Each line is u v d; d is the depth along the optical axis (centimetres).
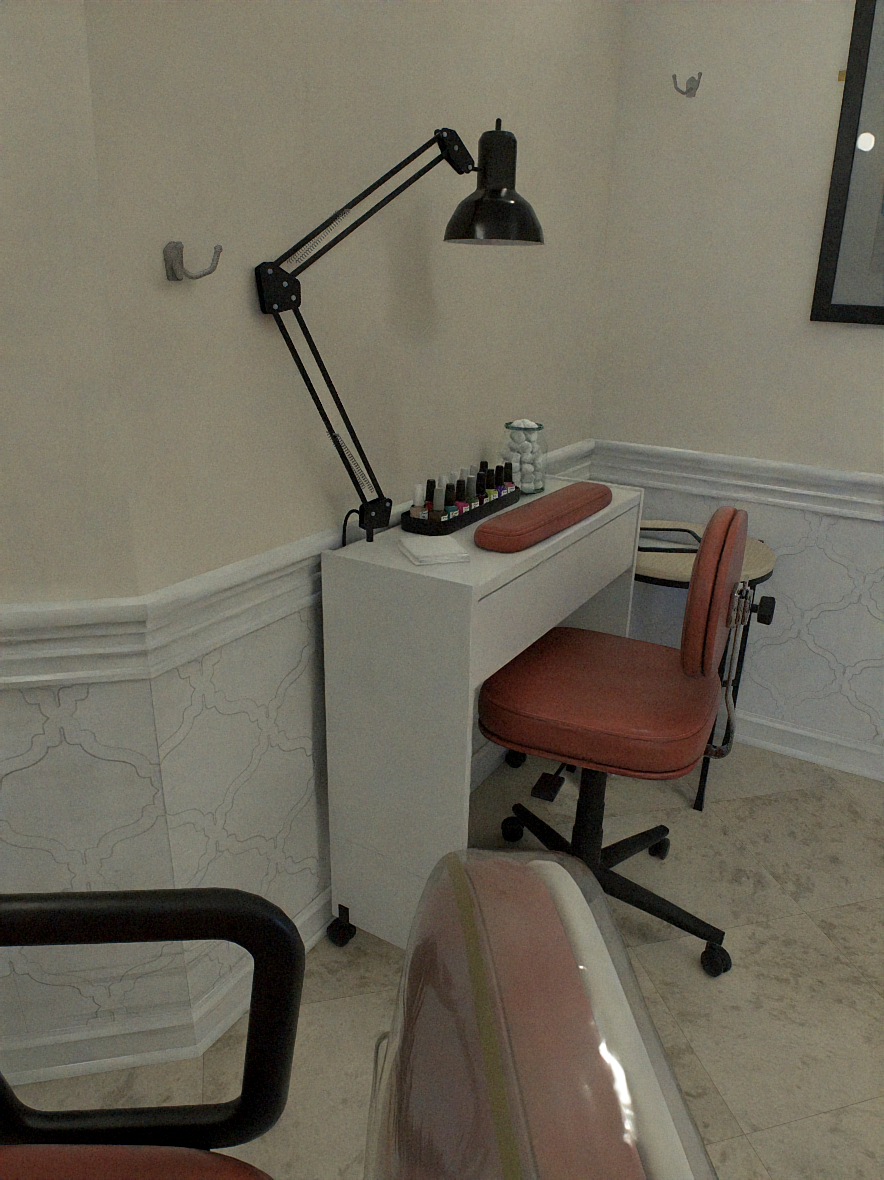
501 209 123.1
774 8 179.1
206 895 63.4
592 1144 30.5
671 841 189.9
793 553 212.1
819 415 199.6
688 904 169.9
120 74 87.4
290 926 65.3
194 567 112.5
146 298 96.7
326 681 137.9
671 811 201.2
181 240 99.3
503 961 39.5
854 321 187.7
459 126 145.5
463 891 45.8
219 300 106.5
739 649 220.1
